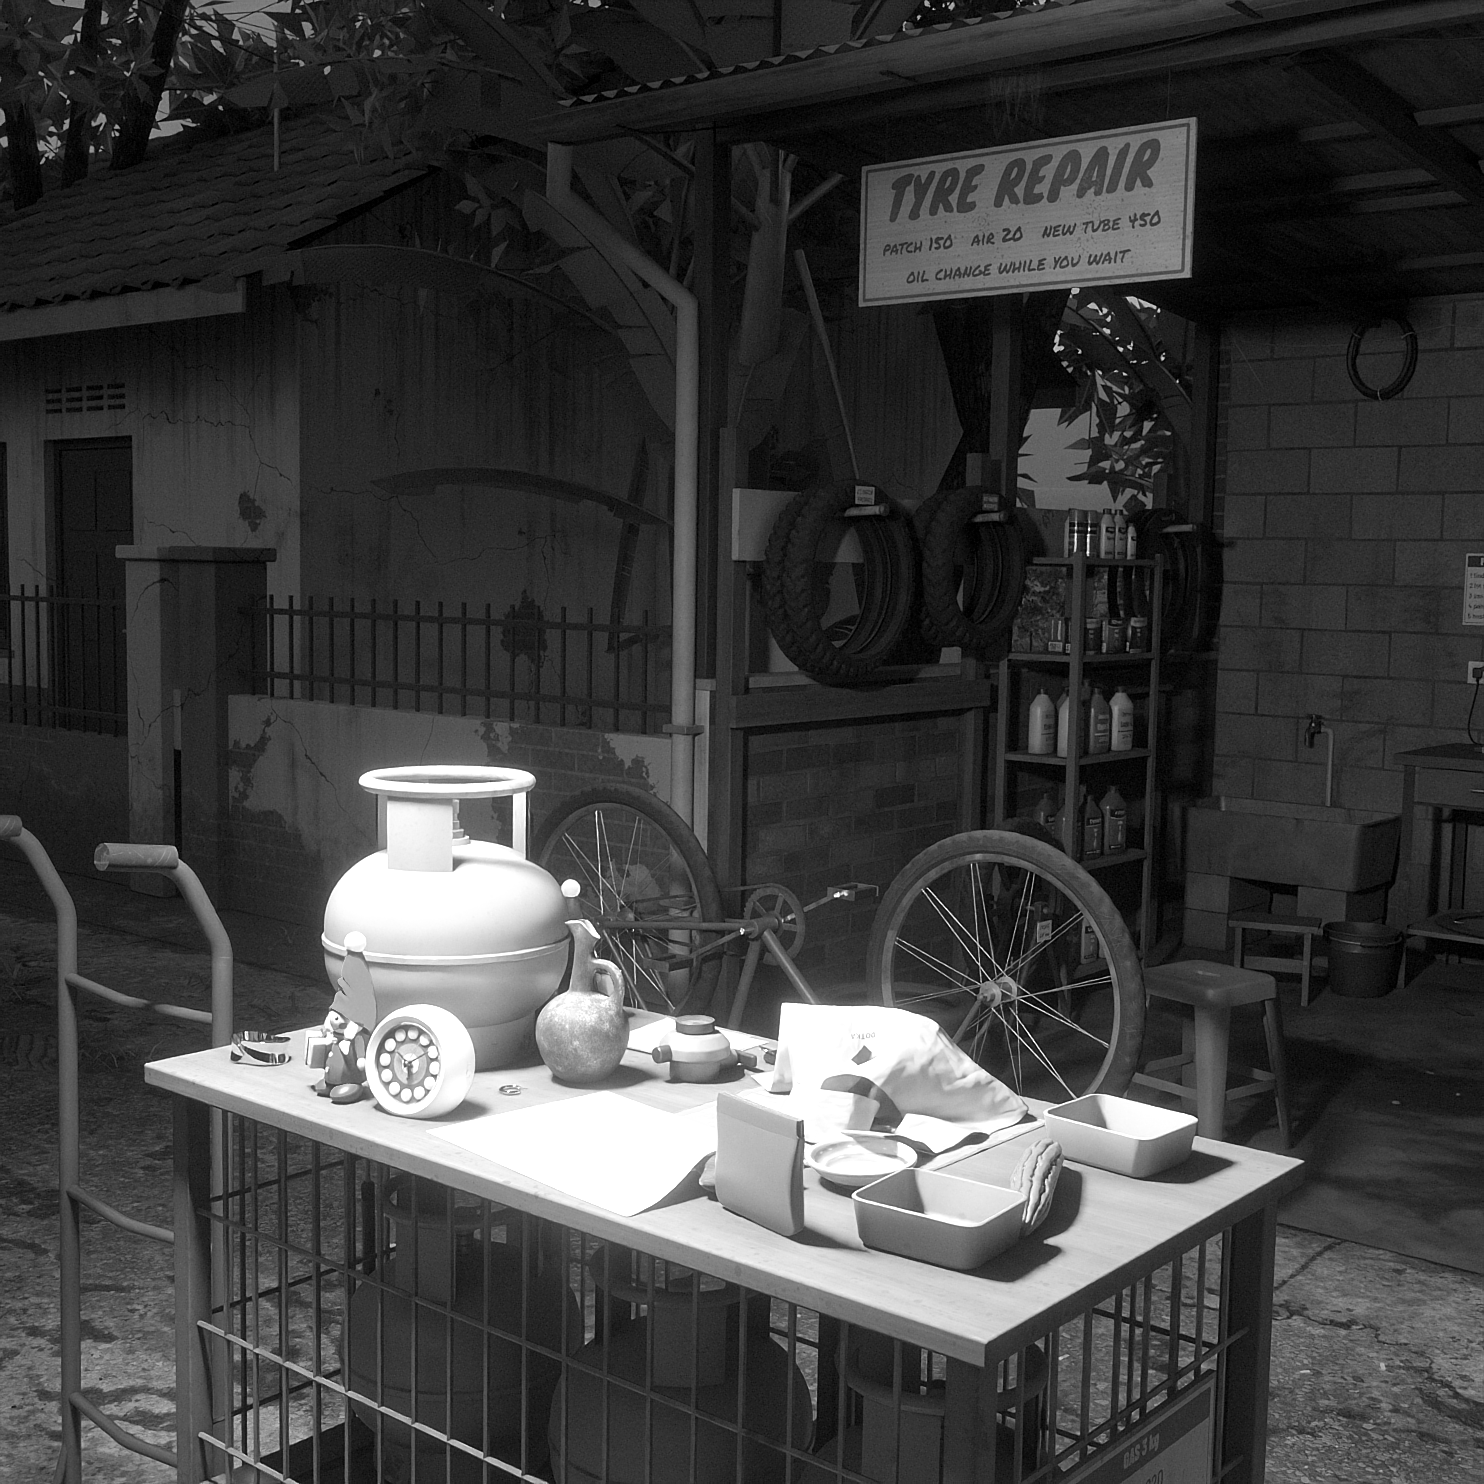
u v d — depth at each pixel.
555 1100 1.834
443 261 7.400
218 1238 2.253
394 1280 1.987
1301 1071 5.556
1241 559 7.631
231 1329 2.272
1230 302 7.476
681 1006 4.272
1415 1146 4.847
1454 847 7.092
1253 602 7.608
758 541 5.244
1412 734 7.225
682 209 7.766
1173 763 7.495
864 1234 1.451
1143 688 7.063
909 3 7.263
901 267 4.789
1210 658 7.664
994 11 9.077
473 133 8.492
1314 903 7.029
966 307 9.873
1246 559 7.617
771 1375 1.798
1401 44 4.532
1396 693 7.256
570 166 4.705
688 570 5.207
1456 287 6.974
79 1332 2.506
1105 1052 5.732
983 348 10.121
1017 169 4.553
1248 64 4.746
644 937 4.407
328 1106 1.800
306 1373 1.841
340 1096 1.804
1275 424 7.502
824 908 5.761
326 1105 1.803
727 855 5.288
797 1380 1.827
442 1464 1.955
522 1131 1.729
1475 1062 5.696
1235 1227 1.725
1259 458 7.553
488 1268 1.658
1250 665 7.635
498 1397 1.924
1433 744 7.176
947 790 6.241
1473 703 7.056
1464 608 7.064
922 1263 1.424
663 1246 1.475
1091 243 4.438
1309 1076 5.502
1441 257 6.455
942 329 10.195
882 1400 1.548
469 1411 1.915
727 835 5.283
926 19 8.603
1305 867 7.030
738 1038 2.071
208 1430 1.980
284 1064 1.945
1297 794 7.541
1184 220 4.282
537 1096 1.847
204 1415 1.974
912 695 5.886
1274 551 7.538
